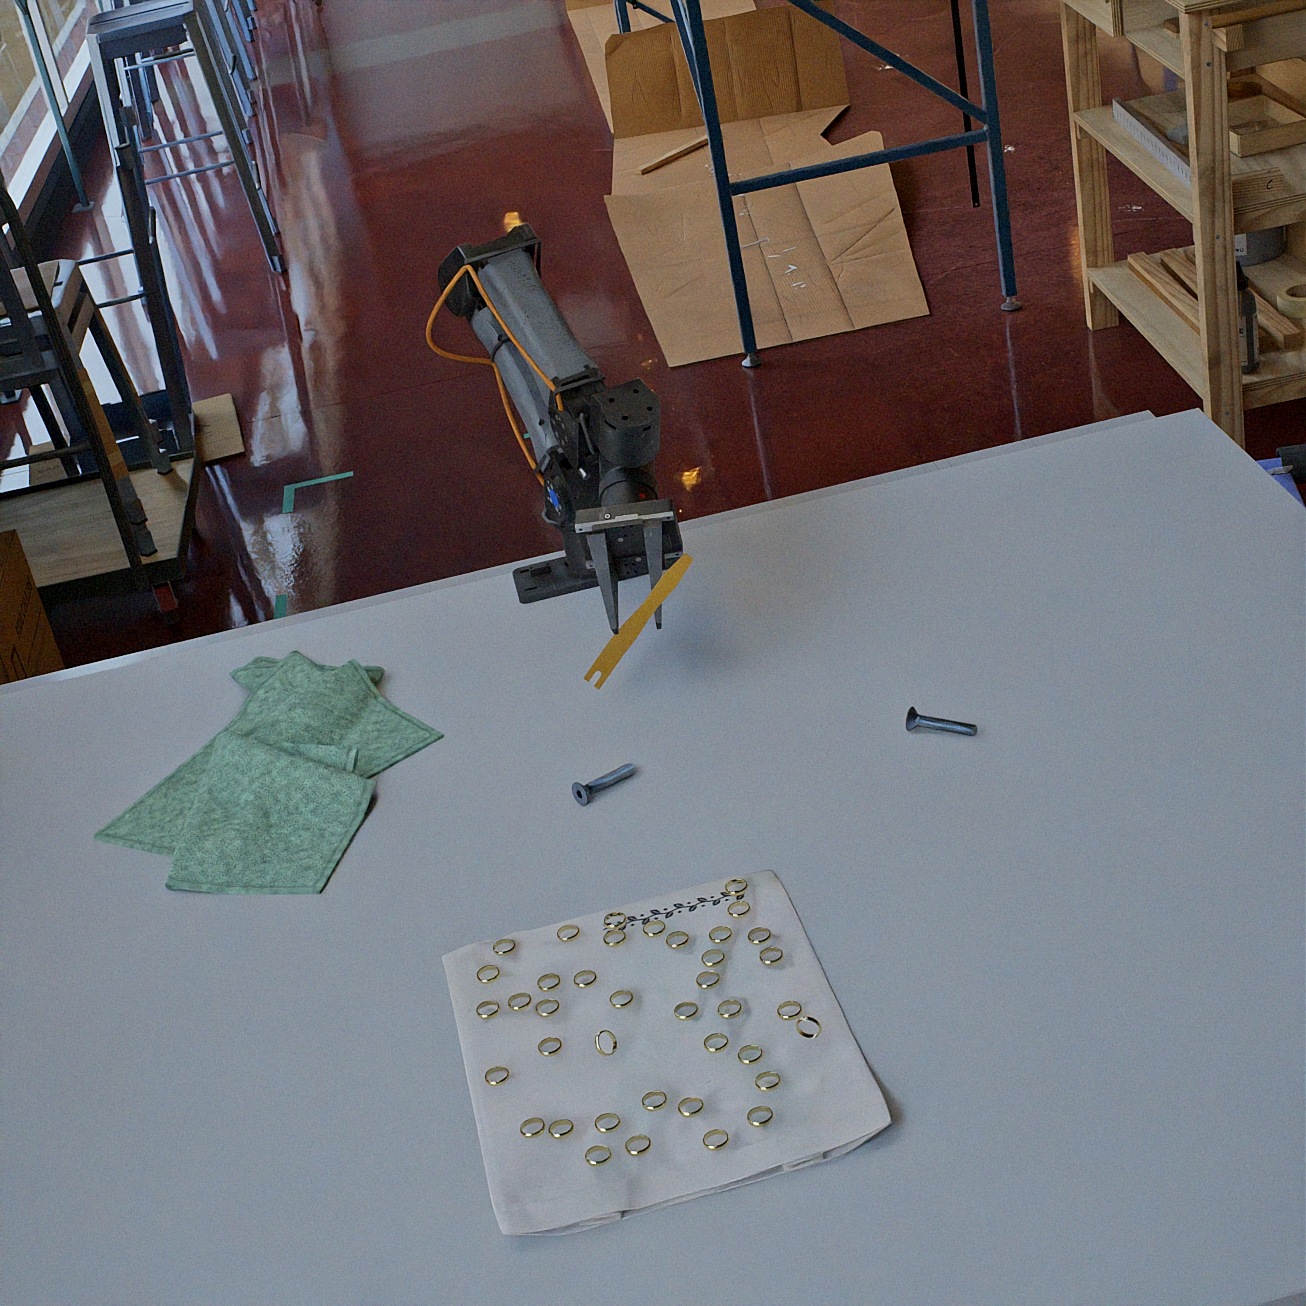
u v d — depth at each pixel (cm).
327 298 606.9
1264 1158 149.4
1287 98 445.8
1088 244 478.2
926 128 643.4
